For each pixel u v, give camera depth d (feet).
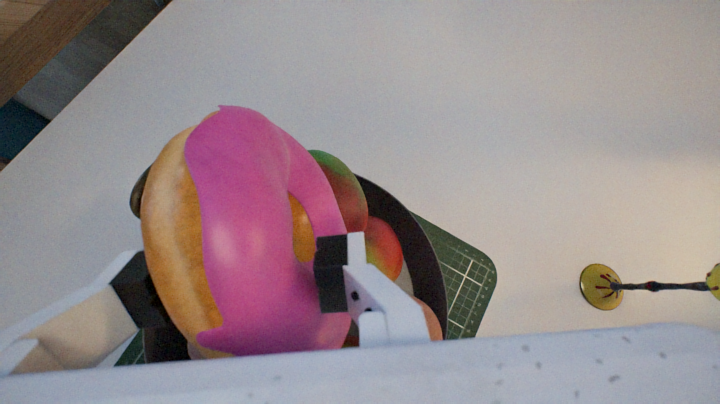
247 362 0.172
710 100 1.478
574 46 1.501
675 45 1.554
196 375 0.166
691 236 1.278
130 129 1.211
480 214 1.231
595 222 1.261
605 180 1.316
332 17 1.433
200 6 1.391
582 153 1.343
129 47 1.307
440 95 1.365
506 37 1.482
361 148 1.267
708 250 1.267
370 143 1.276
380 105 1.328
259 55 1.347
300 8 1.432
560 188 1.289
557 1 1.571
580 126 1.380
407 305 0.226
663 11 1.611
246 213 0.261
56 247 1.075
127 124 1.215
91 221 1.107
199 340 0.251
